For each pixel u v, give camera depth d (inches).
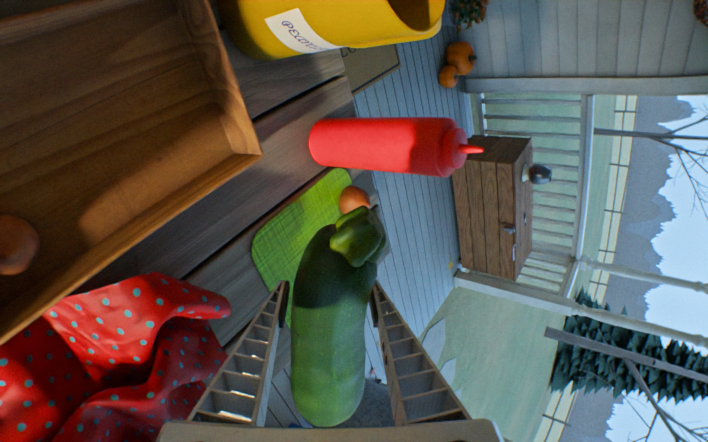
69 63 8.92
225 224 14.22
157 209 11.36
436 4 10.70
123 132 10.54
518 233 101.60
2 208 8.38
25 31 7.64
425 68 86.70
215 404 4.67
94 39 9.26
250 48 12.69
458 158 13.14
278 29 11.10
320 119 16.91
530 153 98.49
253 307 16.00
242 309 15.56
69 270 9.60
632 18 68.98
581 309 95.89
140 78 10.56
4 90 7.93
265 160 15.08
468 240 112.64
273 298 6.98
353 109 18.45
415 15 11.10
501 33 89.16
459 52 89.44
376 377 95.72
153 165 11.50
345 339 7.23
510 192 94.08
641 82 73.91
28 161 8.67
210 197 13.52
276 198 15.89
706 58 65.11
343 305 6.29
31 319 8.08
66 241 9.82
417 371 5.47
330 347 7.24
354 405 9.53
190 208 12.98
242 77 13.48
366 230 5.68
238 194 14.42
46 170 9.07
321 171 18.08
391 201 85.44
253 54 13.12
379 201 81.96
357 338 7.58
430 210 100.46
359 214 5.85
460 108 104.18
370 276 6.21
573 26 77.32
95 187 10.22
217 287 14.44
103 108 9.92
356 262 5.81
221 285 14.57
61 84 8.90
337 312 6.42
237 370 5.41
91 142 9.87
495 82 97.36
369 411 67.95
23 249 7.96
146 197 11.53
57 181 9.35
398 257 92.25
